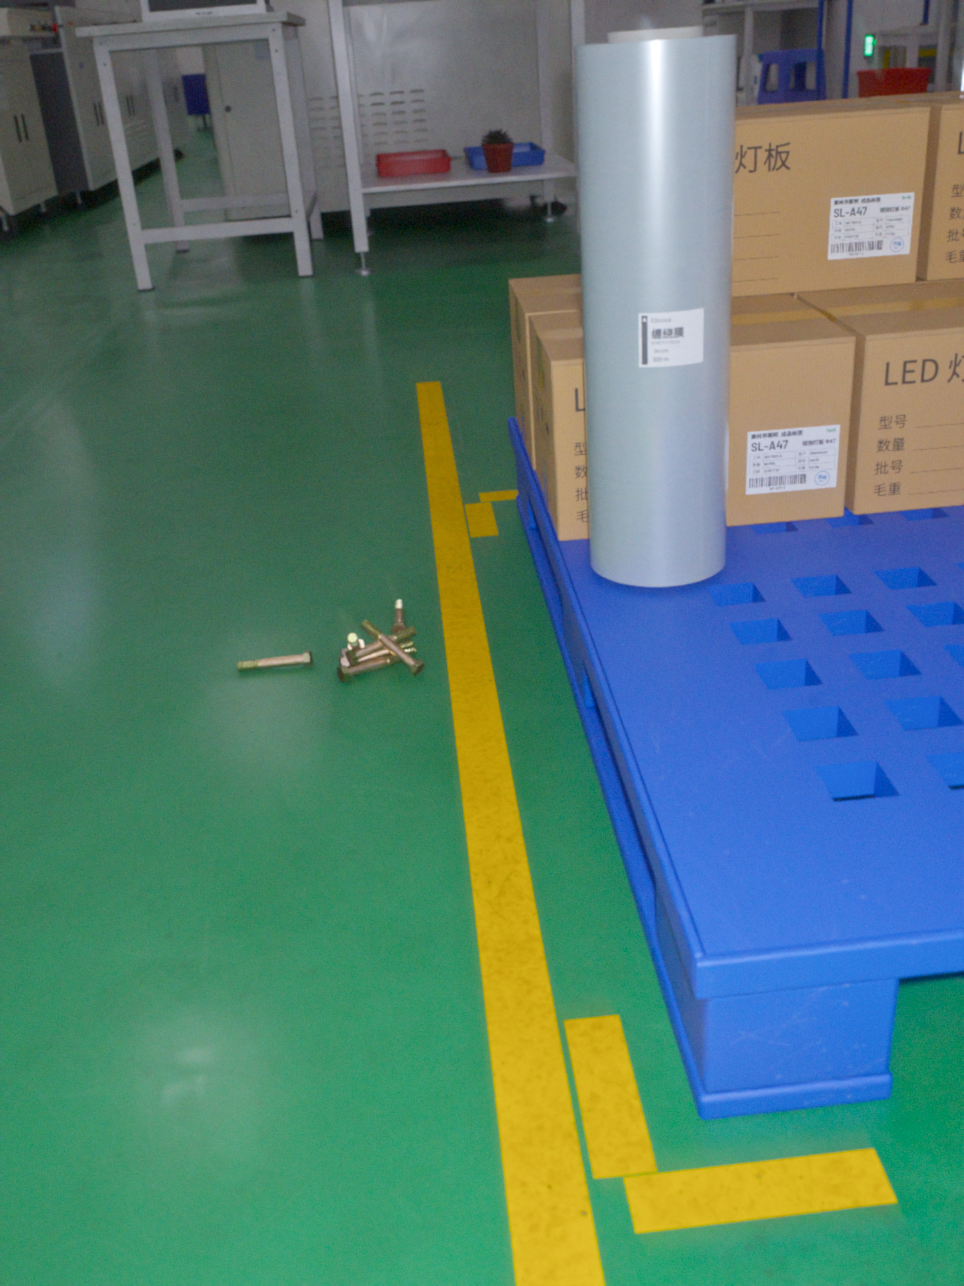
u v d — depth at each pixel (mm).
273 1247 736
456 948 968
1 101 5211
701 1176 760
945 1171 751
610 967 937
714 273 1081
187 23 3448
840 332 1285
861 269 1472
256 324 3242
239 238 4787
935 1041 847
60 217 5930
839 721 991
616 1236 727
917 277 1519
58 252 4795
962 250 1477
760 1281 694
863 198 1434
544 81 4416
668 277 1067
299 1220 752
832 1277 693
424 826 1121
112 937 1008
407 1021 899
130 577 1710
